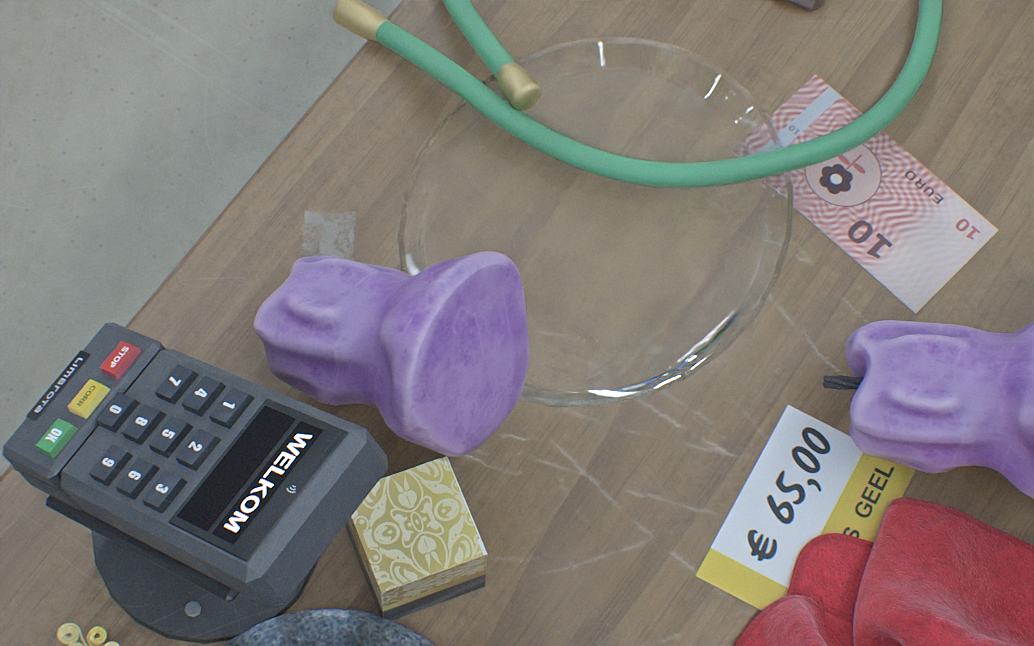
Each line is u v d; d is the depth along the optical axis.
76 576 1.026
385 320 0.981
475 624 1.023
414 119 1.129
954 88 1.146
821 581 1.033
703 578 1.034
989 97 1.144
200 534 0.879
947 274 1.102
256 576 0.857
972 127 1.137
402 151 1.121
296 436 0.891
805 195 1.117
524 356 1.027
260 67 2.190
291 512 0.866
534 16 1.155
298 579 0.872
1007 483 1.058
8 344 2.063
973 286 1.100
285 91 2.180
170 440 0.919
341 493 0.878
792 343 1.085
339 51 2.200
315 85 2.184
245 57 2.194
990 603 1.026
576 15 1.156
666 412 1.068
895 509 1.039
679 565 1.038
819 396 1.074
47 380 2.050
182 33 2.204
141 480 0.910
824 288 1.097
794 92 1.142
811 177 1.122
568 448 1.059
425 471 0.997
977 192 1.122
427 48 1.115
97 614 1.019
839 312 1.092
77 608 1.020
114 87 2.177
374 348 0.991
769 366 1.080
